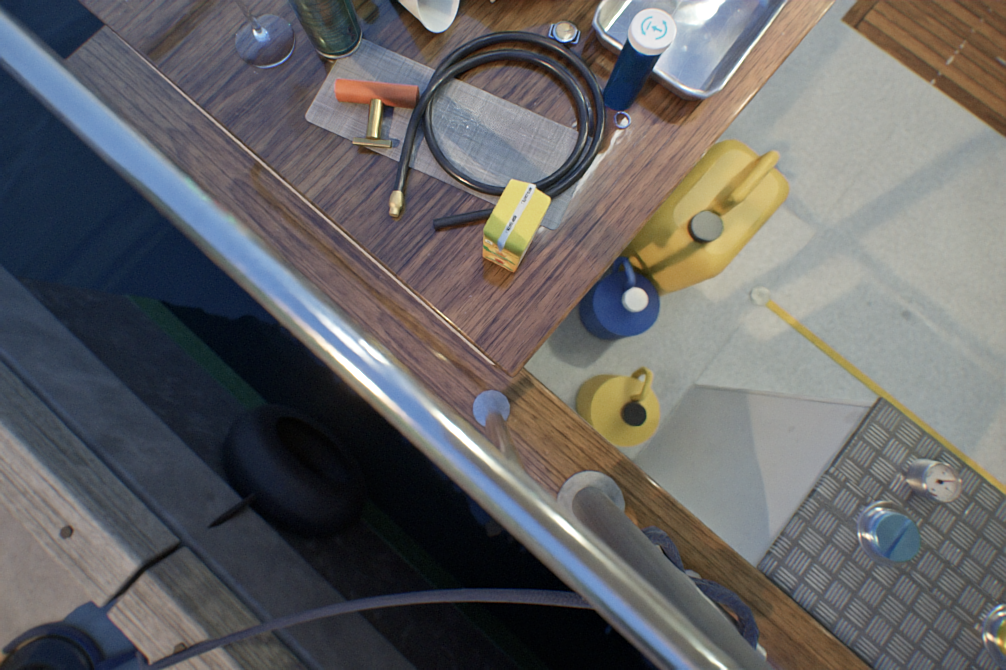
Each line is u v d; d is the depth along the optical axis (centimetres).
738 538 72.0
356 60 50.8
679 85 47.6
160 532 115.8
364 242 47.7
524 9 52.1
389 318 66.6
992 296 131.5
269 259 22.9
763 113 139.6
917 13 145.3
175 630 102.4
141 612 102.8
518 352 46.1
